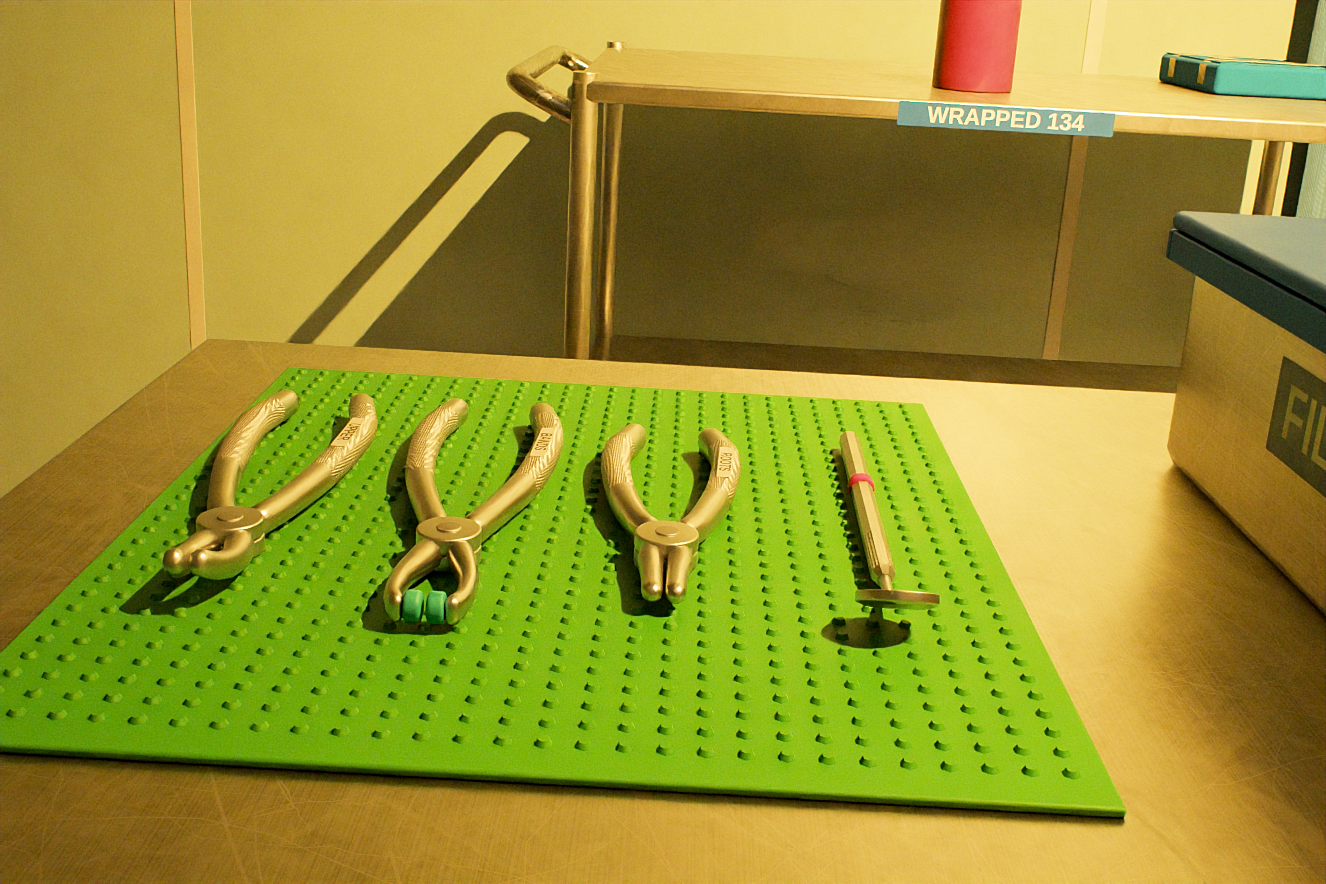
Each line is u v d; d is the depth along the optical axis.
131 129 2.012
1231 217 0.522
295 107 1.998
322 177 2.027
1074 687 0.369
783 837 0.298
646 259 2.053
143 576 0.396
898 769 0.321
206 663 0.351
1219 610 0.419
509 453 0.509
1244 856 0.301
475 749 0.320
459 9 1.954
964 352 2.085
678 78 1.432
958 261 2.045
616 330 2.086
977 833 0.304
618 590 0.404
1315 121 1.353
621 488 0.449
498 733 0.327
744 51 1.963
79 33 1.974
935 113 1.351
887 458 0.526
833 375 0.638
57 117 2.009
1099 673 0.377
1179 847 0.303
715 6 1.946
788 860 0.291
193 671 0.347
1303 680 0.379
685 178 2.017
